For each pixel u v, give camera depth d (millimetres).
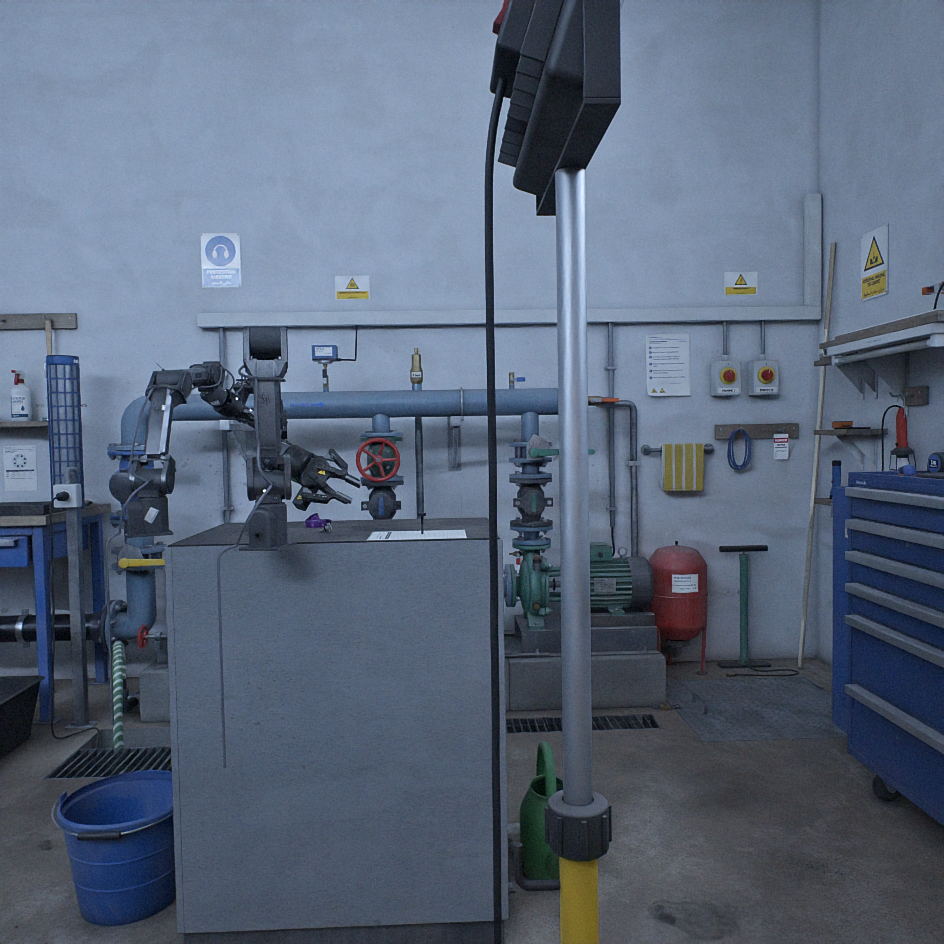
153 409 1851
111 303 3600
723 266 3700
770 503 3755
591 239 3671
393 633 1638
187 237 3600
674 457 3632
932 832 2123
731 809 2273
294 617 1629
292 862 1650
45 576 3065
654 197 3674
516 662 3112
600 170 3660
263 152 3598
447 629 1642
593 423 3707
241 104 3586
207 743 1633
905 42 2993
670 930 1723
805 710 3073
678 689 3353
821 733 2835
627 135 3658
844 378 3491
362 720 1643
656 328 3700
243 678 1630
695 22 3649
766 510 3755
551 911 1799
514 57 585
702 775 2503
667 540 3743
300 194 3612
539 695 3120
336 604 1631
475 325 3667
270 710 1635
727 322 3711
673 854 2035
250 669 1630
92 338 3603
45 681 3073
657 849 2061
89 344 3603
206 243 3602
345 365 3652
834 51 3523
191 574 1617
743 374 3724
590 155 588
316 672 1635
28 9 3533
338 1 3583
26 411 3503
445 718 1650
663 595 3505
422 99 3616
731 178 3685
